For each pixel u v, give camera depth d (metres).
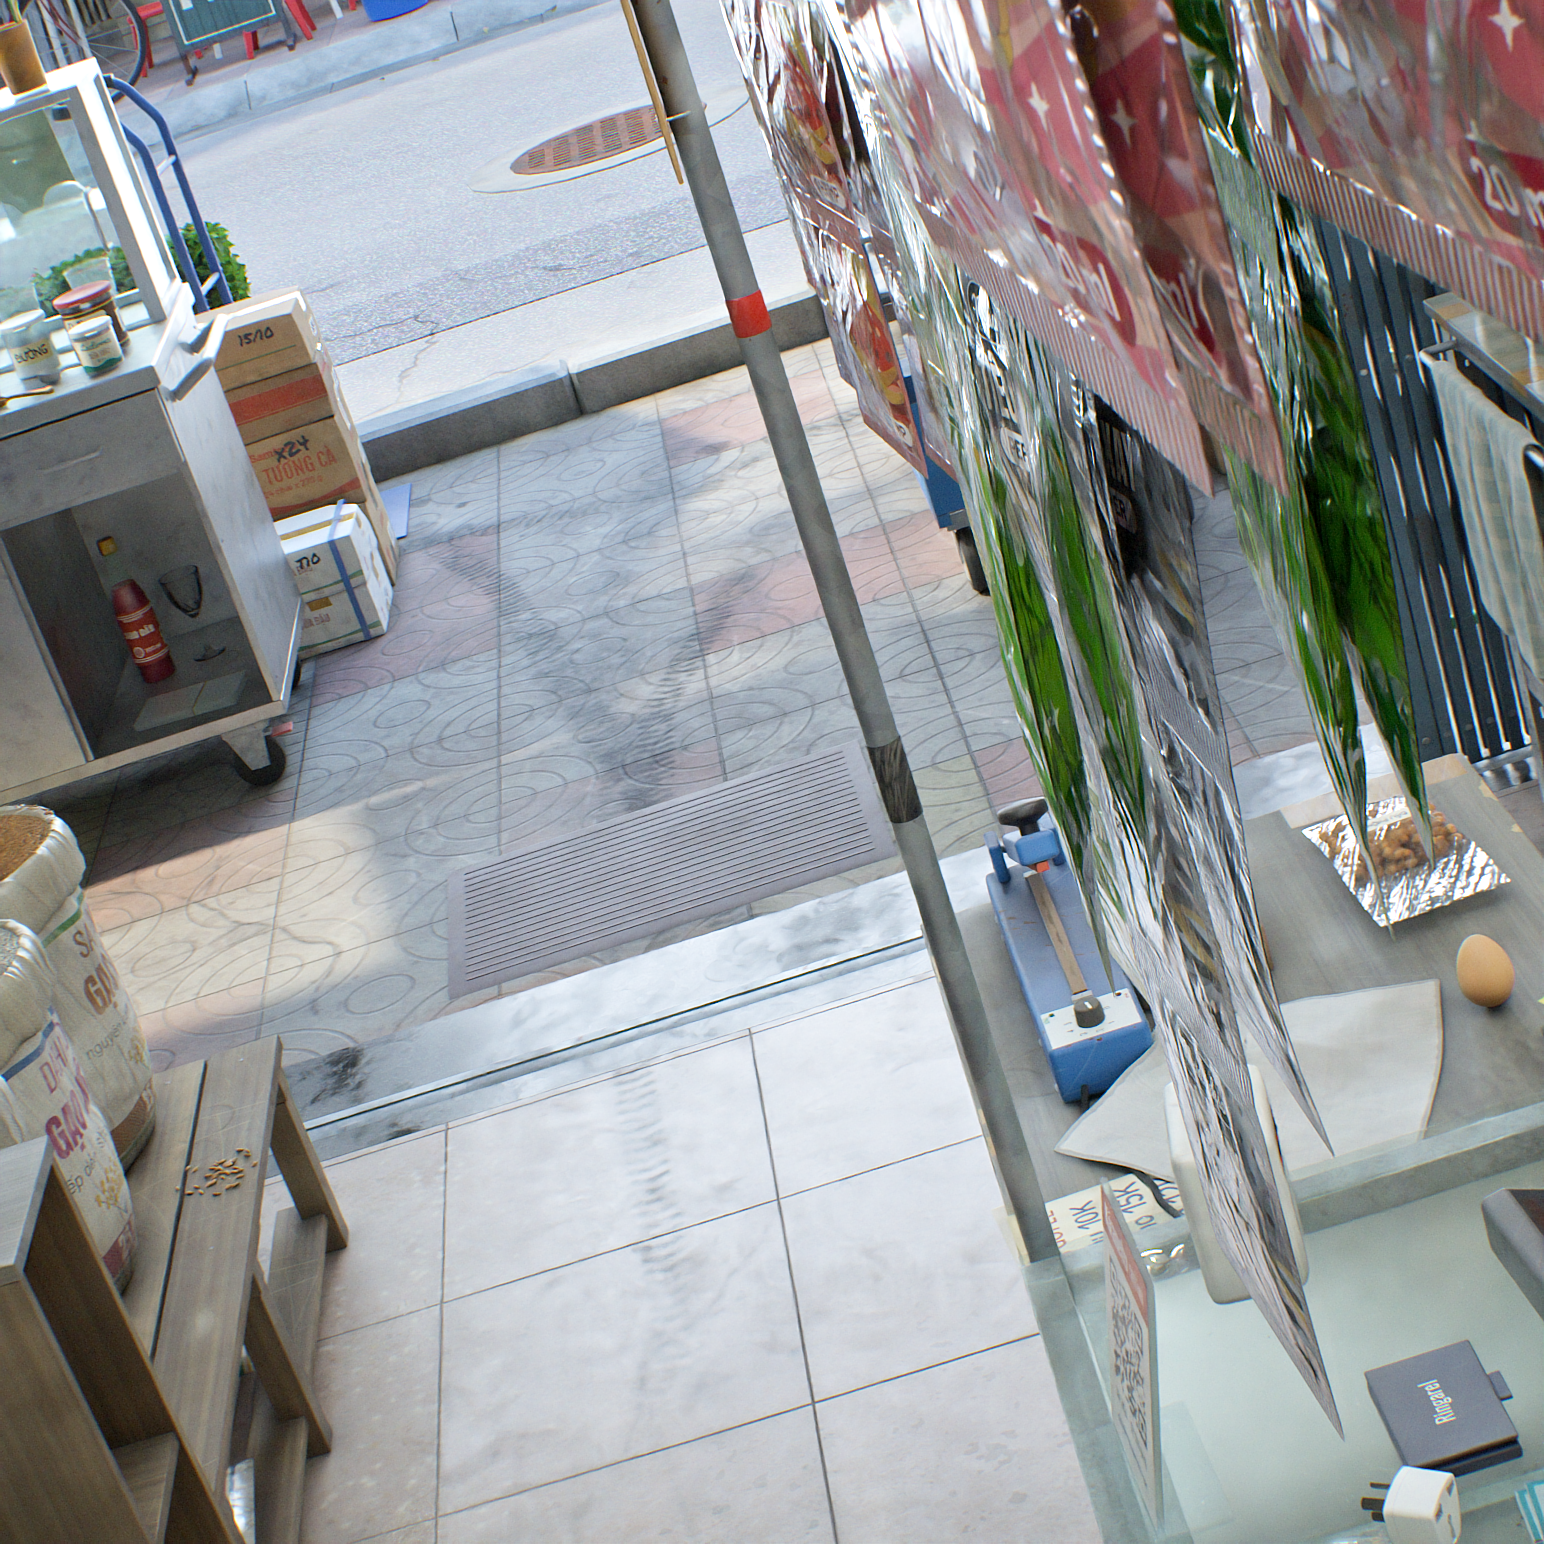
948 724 4.943
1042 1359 3.302
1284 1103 2.181
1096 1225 2.130
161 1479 2.863
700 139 1.564
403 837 5.210
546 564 6.325
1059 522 0.375
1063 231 0.230
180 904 5.241
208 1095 3.823
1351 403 0.357
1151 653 0.531
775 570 5.864
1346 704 0.374
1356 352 3.986
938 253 0.357
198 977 4.933
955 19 0.234
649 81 1.455
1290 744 4.495
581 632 5.879
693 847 4.795
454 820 5.209
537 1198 3.952
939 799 4.692
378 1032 4.545
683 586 5.941
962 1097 3.860
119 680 5.933
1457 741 4.337
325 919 4.991
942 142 0.265
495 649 5.941
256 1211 3.526
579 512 6.581
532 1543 3.276
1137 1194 2.150
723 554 6.042
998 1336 3.366
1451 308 3.622
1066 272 0.236
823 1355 3.435
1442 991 2.272
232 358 6.275
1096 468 0.515
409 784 5.426
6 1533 2.719
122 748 5.566
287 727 5.611
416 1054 4.438
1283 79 0.286
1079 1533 3.018
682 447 6.786
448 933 4.780
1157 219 0.233
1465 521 3.614
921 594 5.511
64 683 5.511
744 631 5.614
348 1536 3.389
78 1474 2.701
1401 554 4.102
